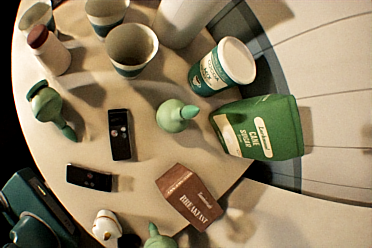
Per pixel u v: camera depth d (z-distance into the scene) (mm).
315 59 154
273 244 190
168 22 198
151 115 255
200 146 302
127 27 156
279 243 182
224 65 180
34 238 87
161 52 265
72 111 186
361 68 70
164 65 268
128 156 221
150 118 254
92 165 201
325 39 114
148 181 247
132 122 238
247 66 203
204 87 258
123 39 177
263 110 179
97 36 191
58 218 194
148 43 189
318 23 107
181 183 198
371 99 67
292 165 317
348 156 144
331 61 125
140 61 239
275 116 171
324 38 114
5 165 396
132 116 238
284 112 163
